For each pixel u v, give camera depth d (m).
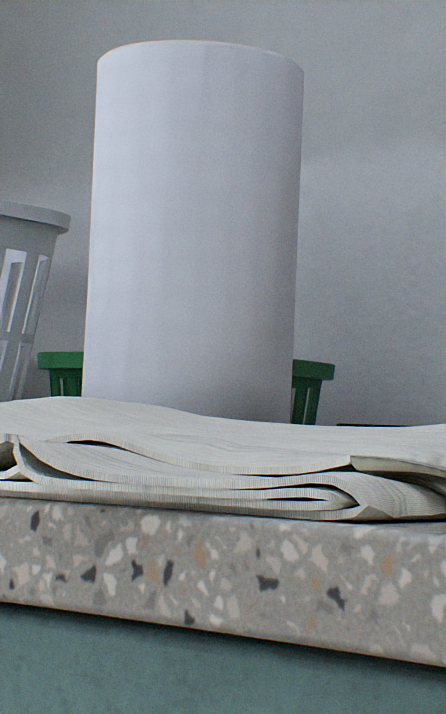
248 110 0.780
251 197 0.778
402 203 1.006
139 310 0.770
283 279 0.795
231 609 0.394
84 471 0.420
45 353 0.967
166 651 0.436
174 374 0.762
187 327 0.763
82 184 1.202
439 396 0.975
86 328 0.806
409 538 0.362
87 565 0.428
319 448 0.478
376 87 1.028
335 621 0.373
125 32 1.186
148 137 0.777
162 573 0.410
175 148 0.772
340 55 1.050
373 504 0.383
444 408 0.972
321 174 1.051
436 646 0.354
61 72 1.229
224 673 0.422
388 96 1.021
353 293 1.025
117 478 0.415
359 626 0.368
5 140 1.265
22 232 1.028
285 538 0.385
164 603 0.409
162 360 0.763
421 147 1.001
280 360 0.791
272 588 0.386
